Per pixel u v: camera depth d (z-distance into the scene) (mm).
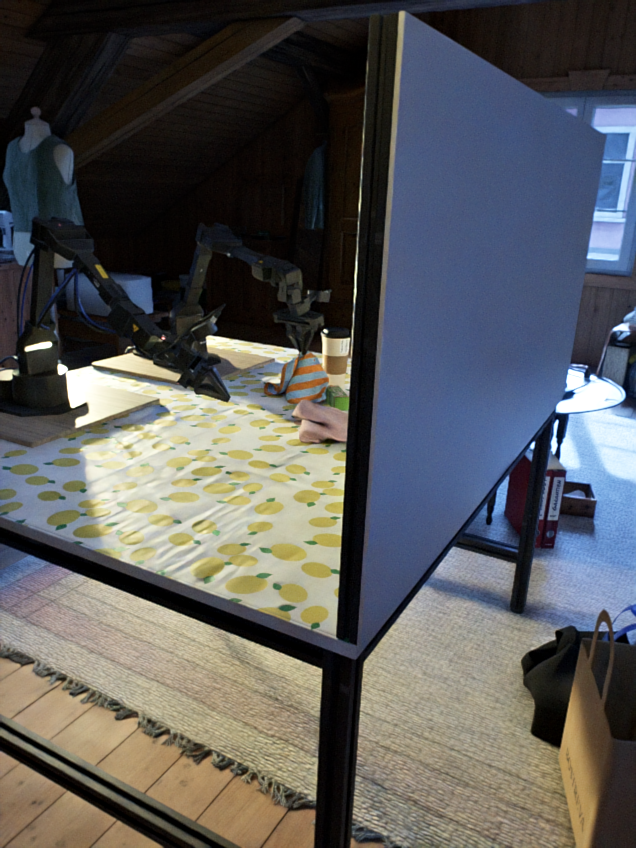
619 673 1558
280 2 3016
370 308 729
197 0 3215
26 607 2157
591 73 4988
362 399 771
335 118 5488
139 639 2027
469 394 1082
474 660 1994
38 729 1691
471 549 2240
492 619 2189
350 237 5676
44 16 3683
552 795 1554
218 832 1441
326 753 952
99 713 1748
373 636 912
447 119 777
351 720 930
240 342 2496
